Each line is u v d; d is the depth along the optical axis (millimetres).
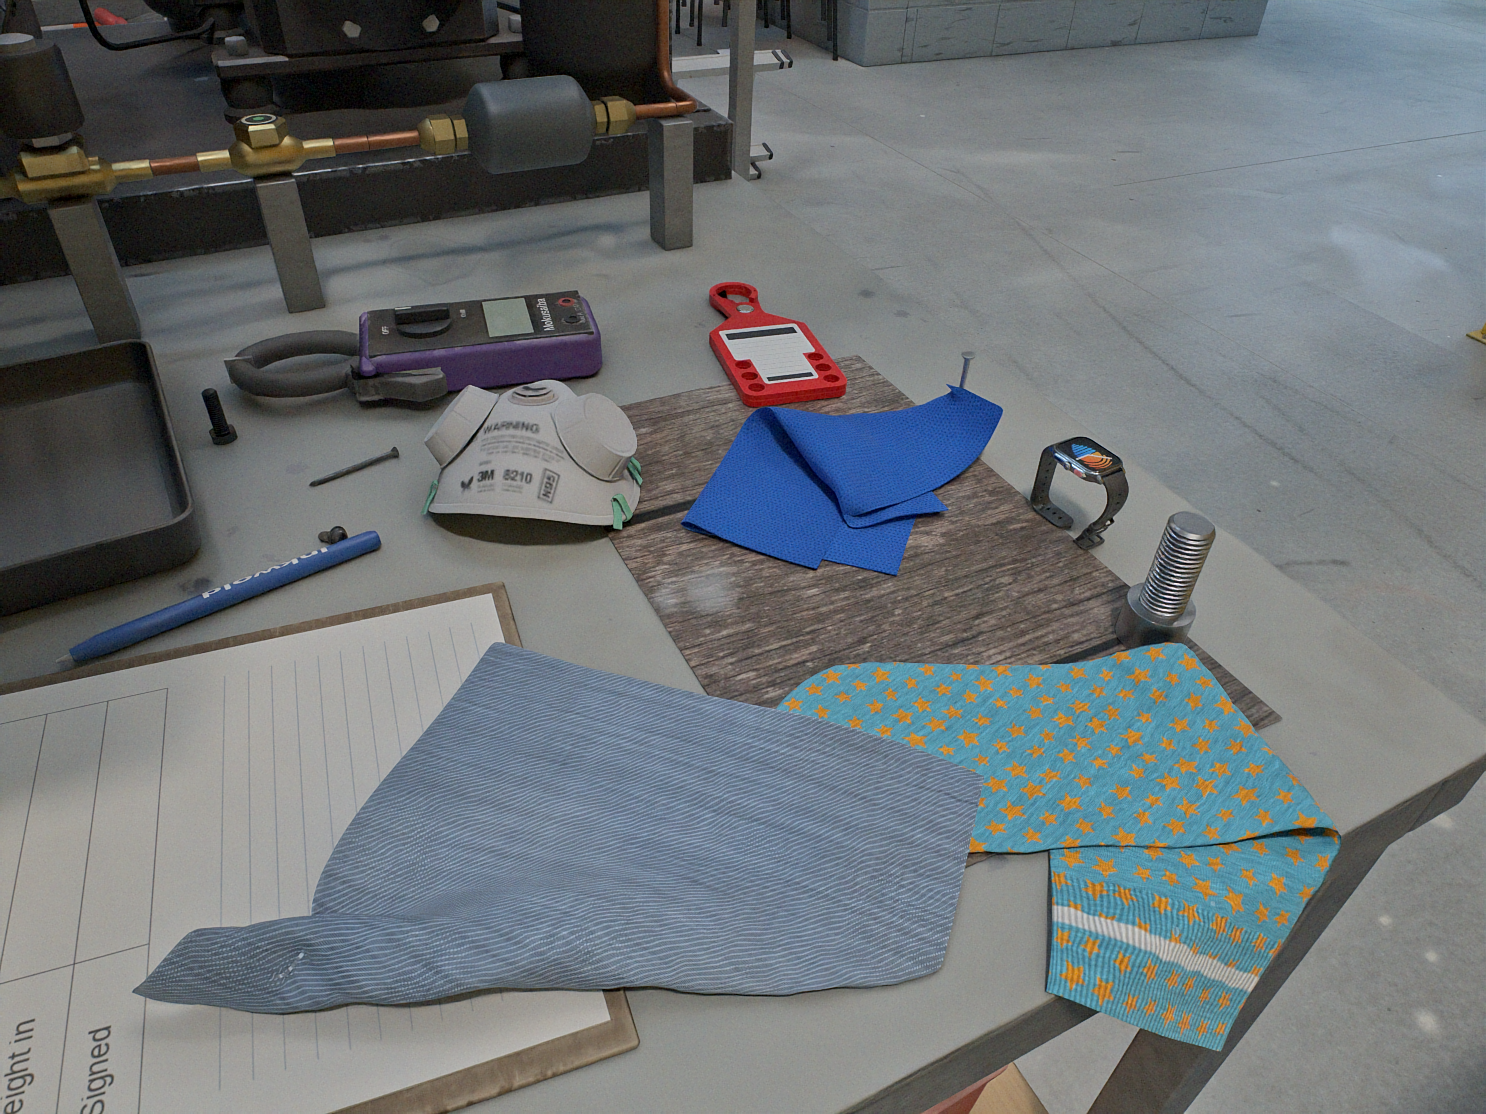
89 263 601
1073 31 4765
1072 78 4389
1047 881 360
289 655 425
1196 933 347
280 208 633
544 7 791
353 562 480
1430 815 430
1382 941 1225
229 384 602
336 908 325
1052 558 500
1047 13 4640
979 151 3536
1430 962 1204
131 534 444
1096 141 3689
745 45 2079
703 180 894
